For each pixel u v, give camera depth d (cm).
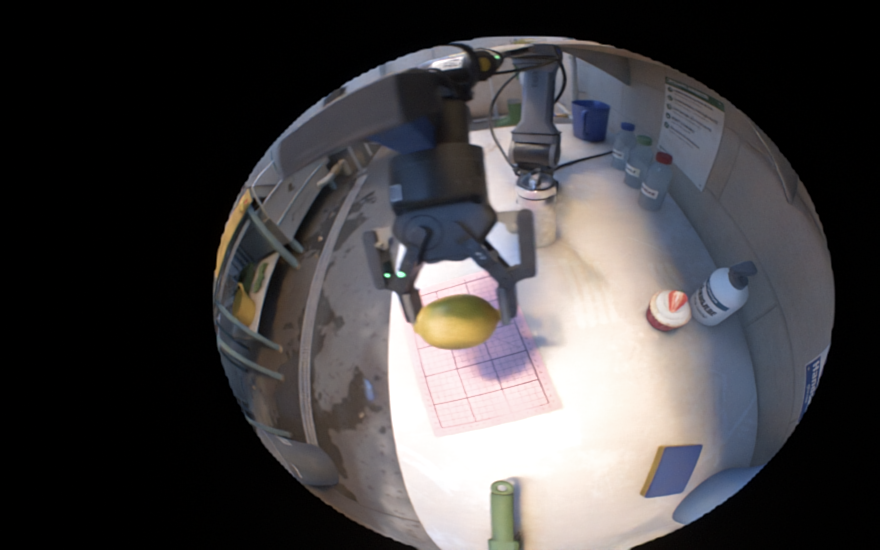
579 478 29.8
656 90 37.0
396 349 41.1
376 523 72.3
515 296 22.7
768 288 31.7
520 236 20.1
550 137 40.2
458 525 25.2
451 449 33.0
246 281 126.2
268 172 136.5
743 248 36.9
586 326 41.1
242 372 125.8
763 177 23.8
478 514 26.9
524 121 38.7
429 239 20.3
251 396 114.6
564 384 37.1
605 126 62.9
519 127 39.9
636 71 36.1
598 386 36.5
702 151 37.1
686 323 39.9
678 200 55.1
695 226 51.5
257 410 108.5
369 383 126.1
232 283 187.8
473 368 38.7
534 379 37.4
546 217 41.1
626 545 17.8
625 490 27.7
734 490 12.1
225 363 127.2
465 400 36.4
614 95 59.1
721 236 43.0
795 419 16.1
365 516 75.0
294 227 162.0
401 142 12.8
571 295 43.7
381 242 20.8
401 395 37.3
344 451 104.7
